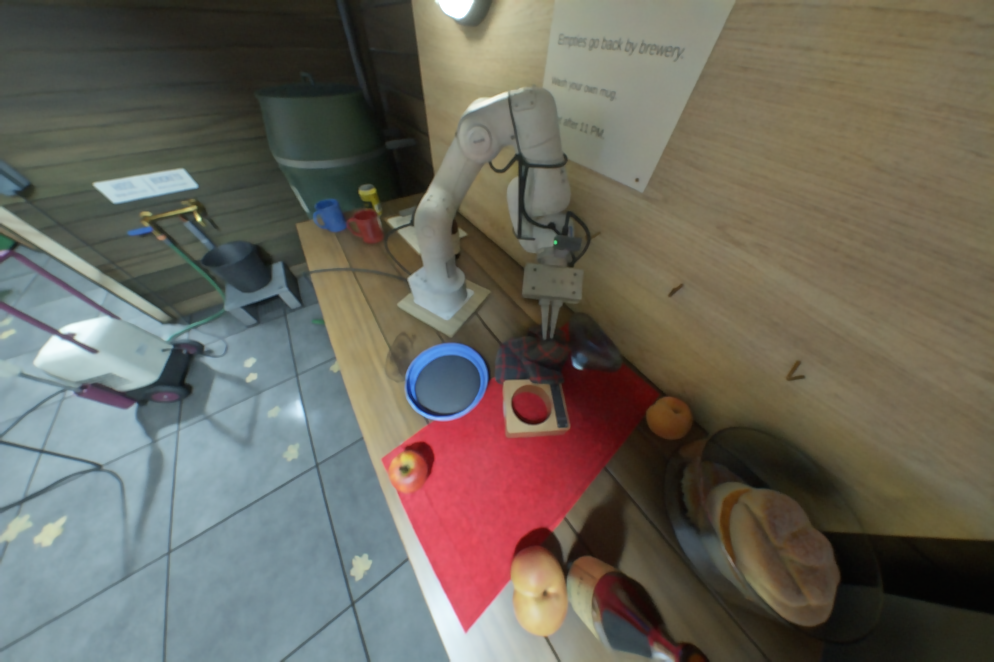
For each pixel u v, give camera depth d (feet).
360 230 2.688
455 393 1.712
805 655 0.991
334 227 2.887
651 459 1.535
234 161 4.310
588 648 0.997
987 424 0.708
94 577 2.659
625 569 1.179
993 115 0.529
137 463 3.476
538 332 1.750
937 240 0.669
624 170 1.378
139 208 3.939
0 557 2.644
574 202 1.774
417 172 4.936
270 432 3.967
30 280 5.667
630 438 1.616
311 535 3.177
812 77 0.734
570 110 1.474
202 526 3.103
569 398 1.763
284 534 3.152
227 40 3.408
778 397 1.213
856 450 1.025
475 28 1.768
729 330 1.286
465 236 3.026
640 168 1.303
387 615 2.759
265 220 5.188
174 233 4.402
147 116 3.399
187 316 5.346
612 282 1.810
